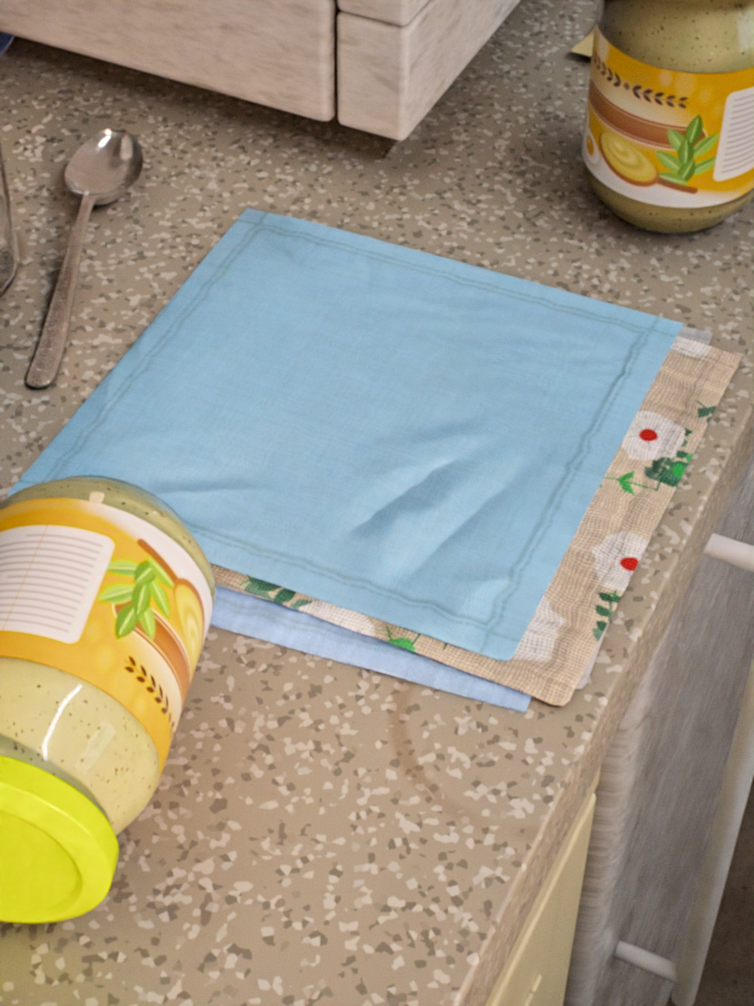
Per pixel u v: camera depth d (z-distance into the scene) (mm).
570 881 735
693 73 599
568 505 553
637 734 736
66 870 426
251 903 459
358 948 450
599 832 780
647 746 770
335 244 649
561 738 497
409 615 521
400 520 549
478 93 726
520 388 592
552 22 765
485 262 648
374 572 534
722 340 618
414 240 657
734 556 693
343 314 619
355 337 610
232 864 467
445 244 655
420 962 447
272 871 465
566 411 585
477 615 522
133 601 451
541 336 611
